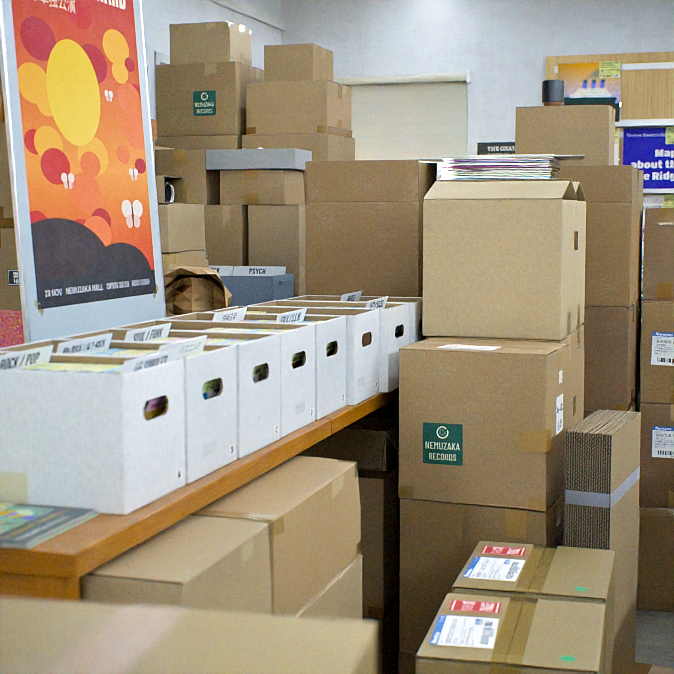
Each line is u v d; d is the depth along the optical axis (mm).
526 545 2621
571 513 2654
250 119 4699
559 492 2834
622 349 4025
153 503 1792
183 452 1900
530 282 2966
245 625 913
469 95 6432
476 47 6398
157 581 1576
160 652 857
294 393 2375
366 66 6584
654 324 4226
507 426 2727
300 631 900
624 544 2777
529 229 2956
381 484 3039
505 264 2983
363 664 871
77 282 2491
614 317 4022
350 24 6590
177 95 4763
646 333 4237
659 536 4287
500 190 3019
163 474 1833
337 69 6634
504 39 6351
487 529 2766
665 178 6119
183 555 1684
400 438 2826
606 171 3990
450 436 2777
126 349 2141
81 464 1733
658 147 6129
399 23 6509
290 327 2497
